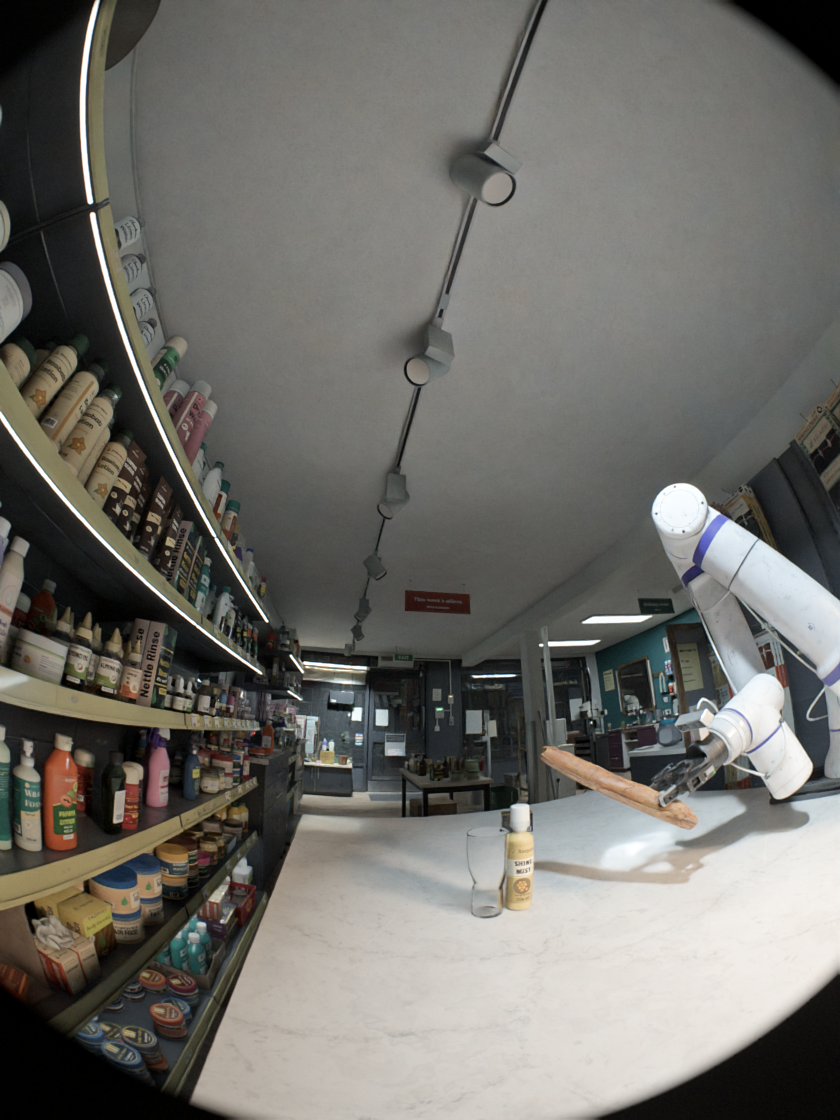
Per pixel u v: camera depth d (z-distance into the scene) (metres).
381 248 0.999
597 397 1.519
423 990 0.190
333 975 0.211
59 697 0.345
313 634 5.259
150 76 0.284
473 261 1.034
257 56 0.357
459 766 2.464
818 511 1.030
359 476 2.069
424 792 2.054
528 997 0.156
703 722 0.444
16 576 0.339
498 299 1.157
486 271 1.064
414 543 2.751
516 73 0.440
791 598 0.439
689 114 0.389
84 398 0.417
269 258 0.997
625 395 1.488
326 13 0.257
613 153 0.619
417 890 0.493
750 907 0.151
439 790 2.079
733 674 0.582
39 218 0.232
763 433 1.398
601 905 0.334
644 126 0.498
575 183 0.744
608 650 6.443
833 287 0.646
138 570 0.598
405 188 0.817
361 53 0.406
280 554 2.944
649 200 0.726
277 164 0.709
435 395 1.568
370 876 0.556
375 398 1.584
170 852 0.610
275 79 0.447
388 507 1.883
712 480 1.805
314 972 0.211
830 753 0.336
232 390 1.502
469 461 1.950
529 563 3.052
